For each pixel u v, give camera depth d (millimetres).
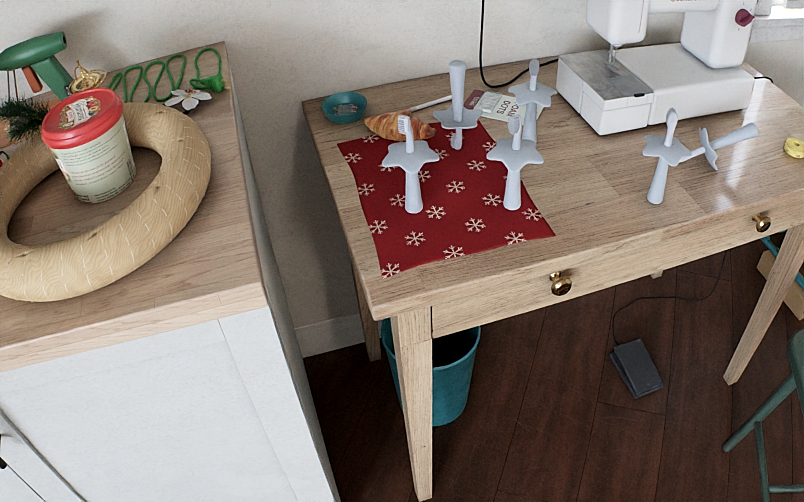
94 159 697
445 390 1397
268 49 1106
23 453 732
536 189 978
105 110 692
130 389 726
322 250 1472
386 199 972
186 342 692
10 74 944
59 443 752
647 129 1095
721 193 962
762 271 1820
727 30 1035
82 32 953
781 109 1157
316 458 938
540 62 1280
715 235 1038
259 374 767
